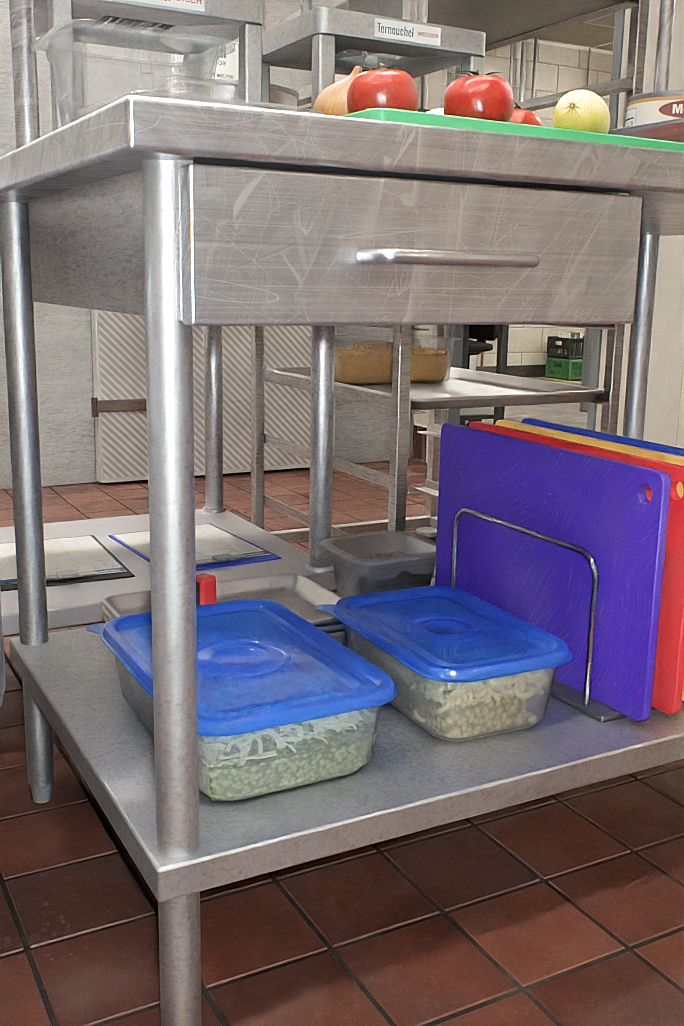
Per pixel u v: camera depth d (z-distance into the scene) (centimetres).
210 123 78.6
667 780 165.0
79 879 135.0
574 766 115.5
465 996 114.3
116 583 178.6
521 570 141.6
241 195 81.8
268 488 386.8
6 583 176.0
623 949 123.2
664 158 100.4
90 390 383.2
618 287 101.9
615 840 147.3
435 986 115.8
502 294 95.5
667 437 323.8
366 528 260.2
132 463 388.2
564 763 115.0
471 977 117.4
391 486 187.5
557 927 126.9
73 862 139.1
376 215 87.7
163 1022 99.5
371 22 131.6
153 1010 111.2
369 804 105.2
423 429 446.7
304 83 390.6
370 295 89.0
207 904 130.1
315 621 146.1
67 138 90.6
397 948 122.2
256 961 119.5
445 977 117.3
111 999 112.7
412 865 139.7
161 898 93.7
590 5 192.4
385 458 450.2
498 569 146.2
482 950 122.5
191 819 94.8
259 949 121.6
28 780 153.5
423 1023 110.2
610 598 126.4
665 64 185.8
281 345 407.4
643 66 193.7
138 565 189.9
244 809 103.7
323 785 108.9
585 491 128.7
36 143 101.0
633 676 124.0
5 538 207.3
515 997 114.3
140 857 97.5
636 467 120.7
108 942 122.3
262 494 244.5
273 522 333.5
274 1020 110.0
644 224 156.9
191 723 92.9
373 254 85.2
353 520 338.4
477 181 94.4
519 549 141.5
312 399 182.4
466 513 152.0
